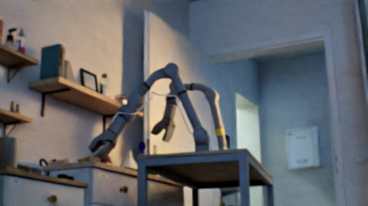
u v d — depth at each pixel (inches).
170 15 171.59
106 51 135.61
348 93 155.22
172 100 124.76
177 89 101.90
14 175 76.89
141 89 103.08
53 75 107.42
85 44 127.78
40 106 110.47
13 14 106.42
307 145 224.64
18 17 107.67
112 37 138.98
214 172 110.21
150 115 136.11
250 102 230.17
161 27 147.95
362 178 148.09
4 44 103.12
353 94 154.52
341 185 149.57
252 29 173.27
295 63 238.96
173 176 108.27
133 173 104.79
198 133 97.31
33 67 110.02
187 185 119.61
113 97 135.81
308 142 224.74
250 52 172.63
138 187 91.57
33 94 108.99
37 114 109.31
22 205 77.55
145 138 134.53
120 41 142.29
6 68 102.84
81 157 120.71
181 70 155.83
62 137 115.61
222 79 204.97
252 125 236.65
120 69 140.52
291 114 234.50
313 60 235.64
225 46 176.10
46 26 115.44
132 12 149.97
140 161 92.63
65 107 117.91
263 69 244.97
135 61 148.02
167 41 150.15
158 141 138.06
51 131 112.59
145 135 134.72
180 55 156.54
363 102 152.74
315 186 222.88
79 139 120.94
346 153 151.61
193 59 164.45
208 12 181.80
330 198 219.06
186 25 181.70
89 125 125.08
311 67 235.33
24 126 105.37
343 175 149.96
